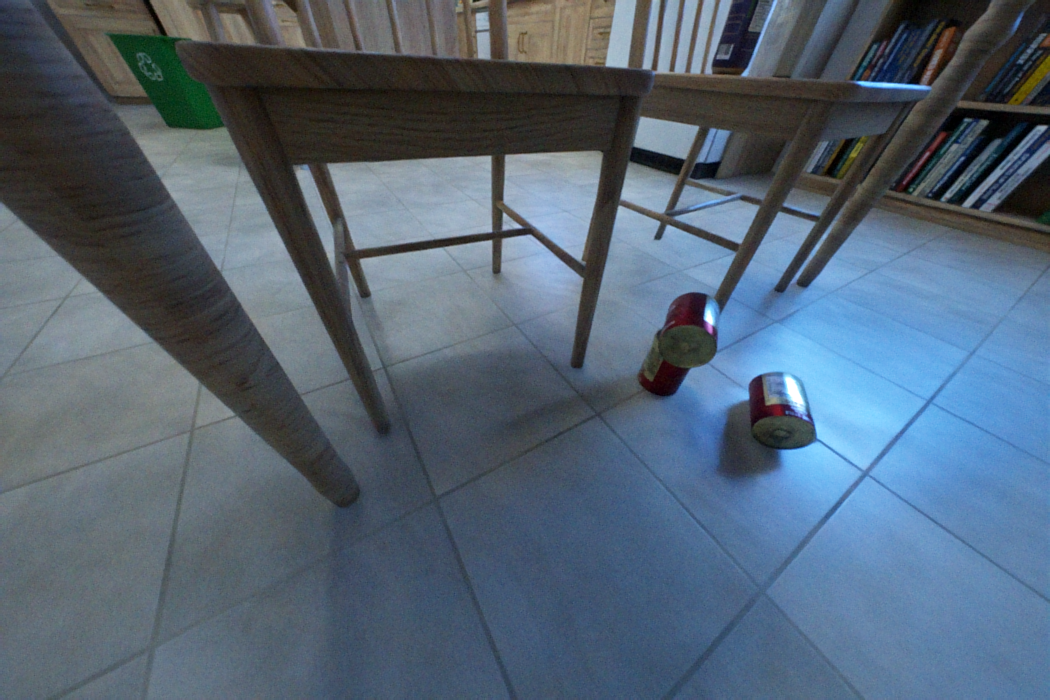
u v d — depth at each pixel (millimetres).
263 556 382
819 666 331
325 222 1155
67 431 494
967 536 433
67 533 392
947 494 477
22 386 555
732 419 565
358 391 450
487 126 315
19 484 433
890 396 623
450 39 1701
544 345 695
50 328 669
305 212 295
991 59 1340
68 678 303
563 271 952
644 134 1958
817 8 532
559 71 293
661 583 379
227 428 510
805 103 480
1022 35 1269
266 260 926
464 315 765
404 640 332
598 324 760
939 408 605
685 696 311
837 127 514
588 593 369
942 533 435
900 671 330
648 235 1191
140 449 477
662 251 1088
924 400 619
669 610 360
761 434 519
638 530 422
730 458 507
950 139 1345
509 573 380
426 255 993
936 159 1391
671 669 324
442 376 614
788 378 532
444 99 287
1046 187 1330
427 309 777
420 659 322
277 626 336
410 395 575
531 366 644
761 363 680
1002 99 1220
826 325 797
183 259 190
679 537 417
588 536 414
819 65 1733
